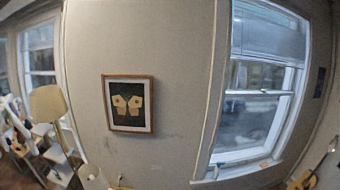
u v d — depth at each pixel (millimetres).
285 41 792
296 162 1242
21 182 643
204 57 766
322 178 642
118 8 657
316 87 921
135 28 696
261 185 1255
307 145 1084
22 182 660
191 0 676
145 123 831
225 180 1072
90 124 826
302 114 984
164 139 890
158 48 735
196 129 887
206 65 779
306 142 1155
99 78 750
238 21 754
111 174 972
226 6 676
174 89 802
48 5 1140
